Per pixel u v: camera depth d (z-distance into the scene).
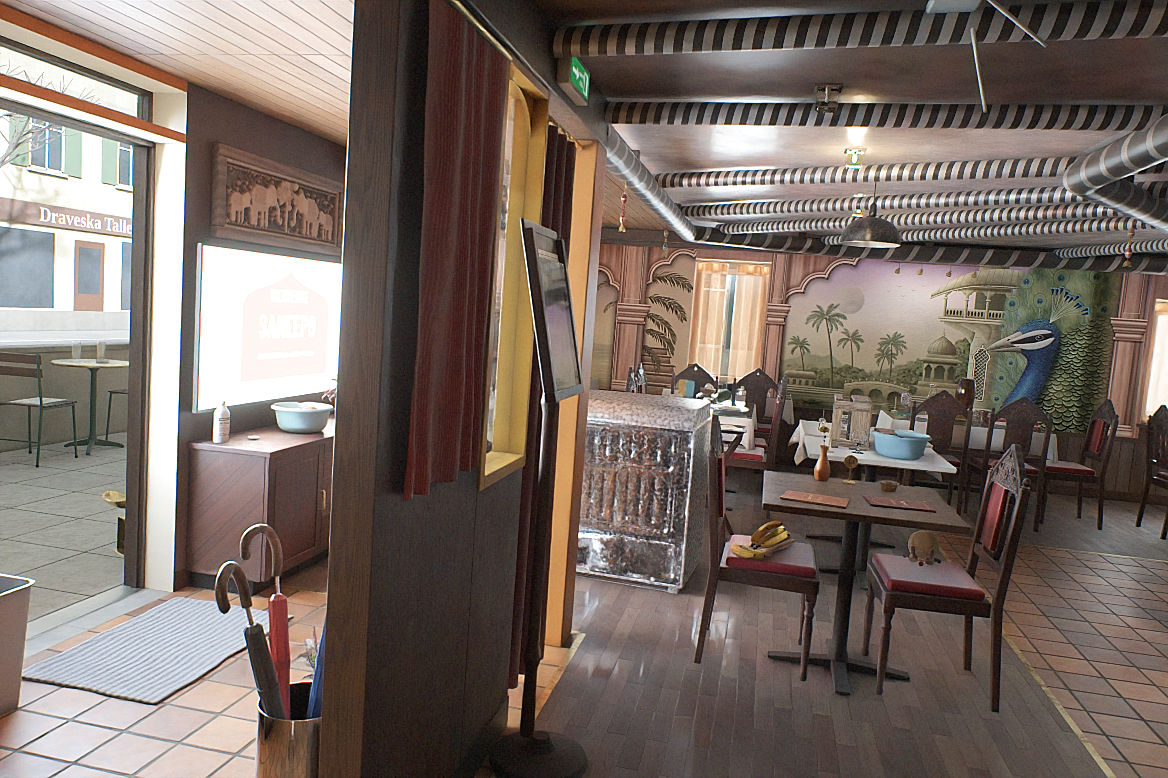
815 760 2.836
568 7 2.484
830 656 3.603
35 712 2.791
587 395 3.677
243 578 1.844
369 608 1.778
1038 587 5.031
